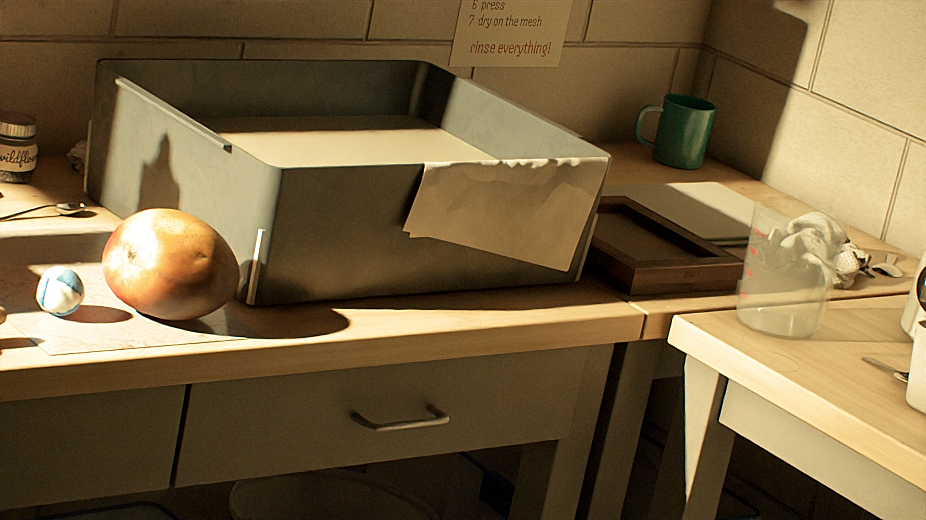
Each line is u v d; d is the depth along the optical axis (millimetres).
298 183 2671
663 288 3043
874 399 2828
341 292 2778
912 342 3060
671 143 3626
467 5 3432
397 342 2725
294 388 2672
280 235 2687
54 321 2550
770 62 3645
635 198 3380
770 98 3648
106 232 2852
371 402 2752
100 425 2524
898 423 2766
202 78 3030
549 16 3536
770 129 3652
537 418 2932
